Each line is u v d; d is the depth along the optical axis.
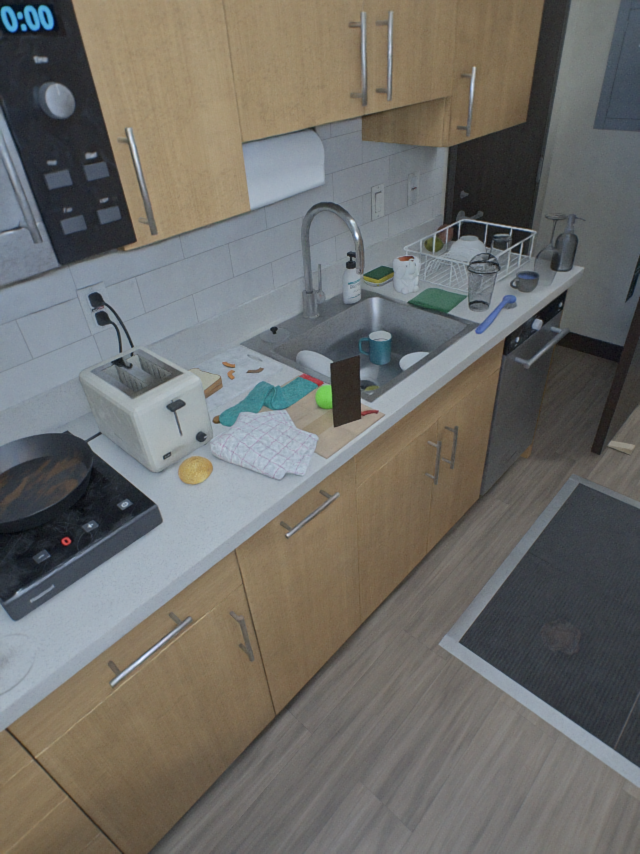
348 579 1.535
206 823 1.409
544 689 1.630
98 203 0.823
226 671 1.233
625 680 1.638
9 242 0.753
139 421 1.055
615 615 1.814
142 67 0.859
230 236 1.499
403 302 1.788
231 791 1.465
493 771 1.467
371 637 1.808
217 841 1.376
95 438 1.276
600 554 2.020
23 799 0.906
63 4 0.696
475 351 1.509
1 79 0.678
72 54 0.724
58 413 1.306
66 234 0.805
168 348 1.471
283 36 1.025
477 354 1.527
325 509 1.288
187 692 1.148
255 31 0.979
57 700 0.878
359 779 1.470
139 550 0.988
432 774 1.469
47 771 0.952
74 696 0.904
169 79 0.897
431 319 1.722
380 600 1.783
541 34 2.284
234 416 1.298
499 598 1.893
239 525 1.024
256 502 1.071
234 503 1.072
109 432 1.209
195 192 1.012
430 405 1.501
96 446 1.251
